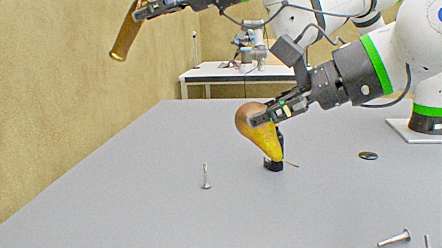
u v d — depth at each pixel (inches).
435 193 27.77
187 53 123.93
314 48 136.22
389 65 18.10
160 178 34.77
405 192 28.55
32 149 44.18
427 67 14.90
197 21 138.07
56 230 25.63
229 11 137.81
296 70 21.44
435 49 12.98
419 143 39.64
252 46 140.58
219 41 142.36
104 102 64.90
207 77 103.70
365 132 45.00
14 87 40.50
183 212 28.17
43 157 46.57
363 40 19.23
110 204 29.77
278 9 25.19
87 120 58.80
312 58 137.60
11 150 40.05
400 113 53.04
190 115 58.04
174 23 107.94
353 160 36.32
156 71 93.04
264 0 25.77
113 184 33.73
